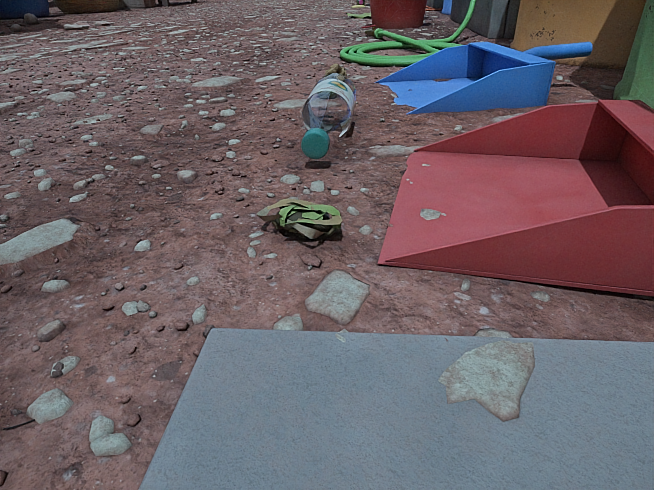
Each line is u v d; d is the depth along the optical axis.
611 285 0.288
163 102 0.807
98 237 0.386
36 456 0.204
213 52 1.344
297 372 0.234
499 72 0.641
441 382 0.225
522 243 0.288
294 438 0.201
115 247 0.370
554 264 0.290
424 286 0.301
